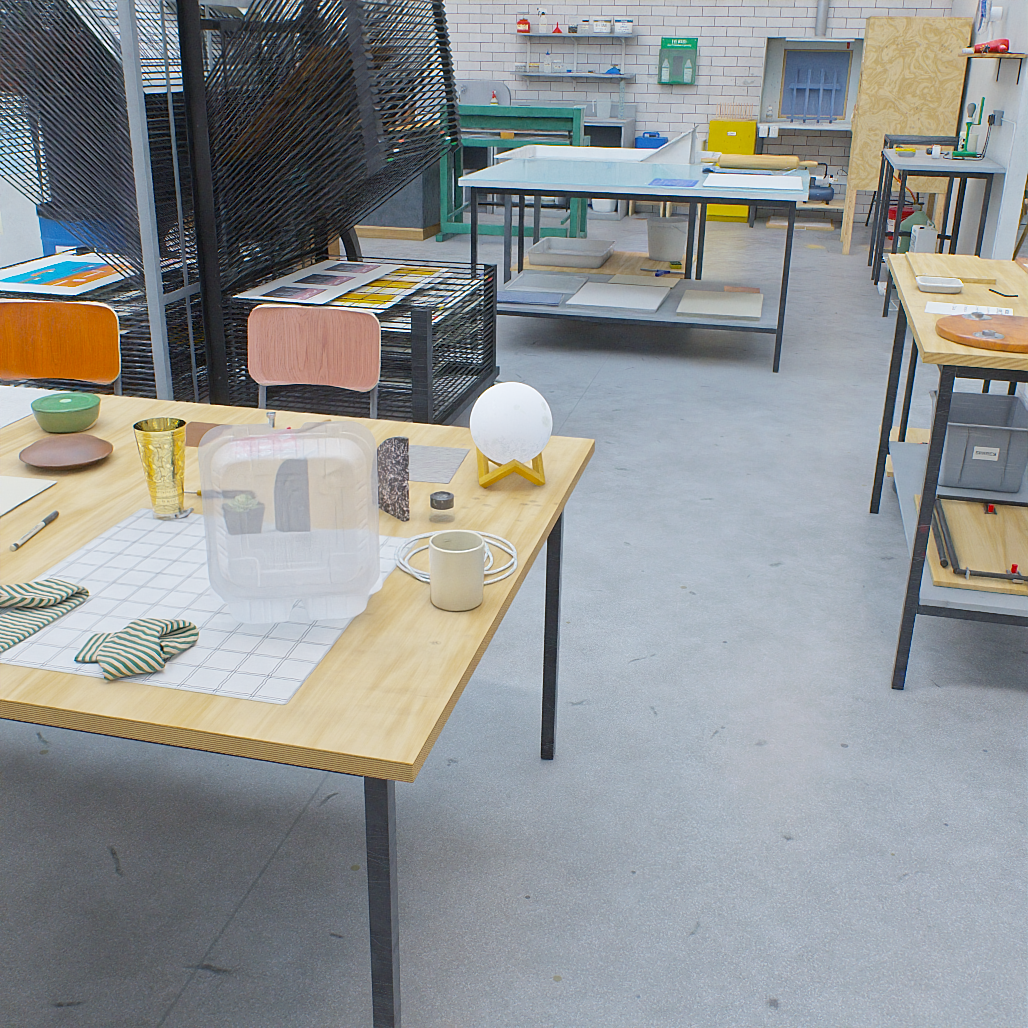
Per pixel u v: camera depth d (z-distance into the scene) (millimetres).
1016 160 6484
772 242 9697
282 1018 1891
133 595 1669
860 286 7926
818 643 3123
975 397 3740
